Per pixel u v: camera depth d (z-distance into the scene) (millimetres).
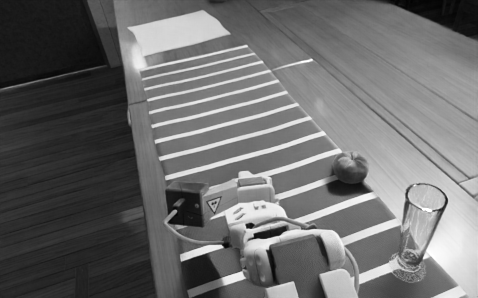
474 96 795
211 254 541
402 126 738
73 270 1608
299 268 225
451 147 676
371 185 622
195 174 682
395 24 1135
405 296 465
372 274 493
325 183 632
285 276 222
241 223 389
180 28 1281
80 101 2785
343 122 767
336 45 1059
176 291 504
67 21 2944
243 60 1034
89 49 3114
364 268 501
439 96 812
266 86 908
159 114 855
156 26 1320
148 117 856
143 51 1152
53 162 2226
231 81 948
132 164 2138
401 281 481
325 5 1327
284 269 225
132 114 873
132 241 1701
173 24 1319
